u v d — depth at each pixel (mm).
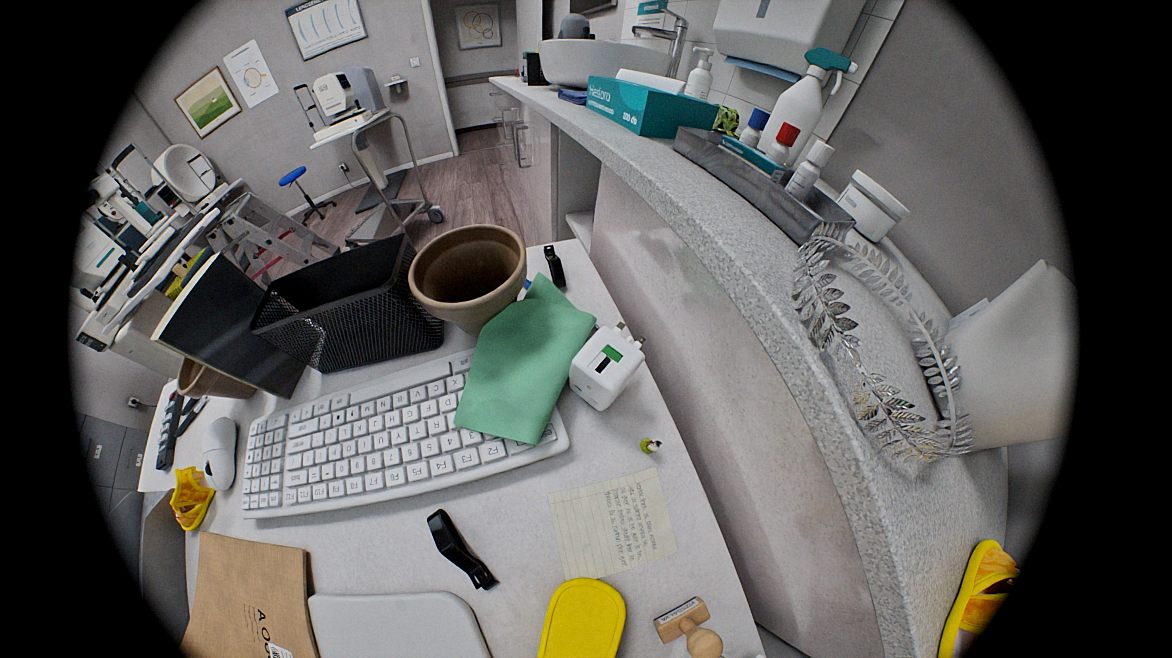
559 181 508
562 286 305
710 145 182
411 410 200
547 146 452
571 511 185
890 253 205
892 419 58
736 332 158
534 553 164
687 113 229
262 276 974
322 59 849
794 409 118
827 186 316
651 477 202
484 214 1622
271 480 134
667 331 250
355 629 90
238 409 177
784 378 111
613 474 204
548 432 198
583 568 158
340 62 962
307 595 97
